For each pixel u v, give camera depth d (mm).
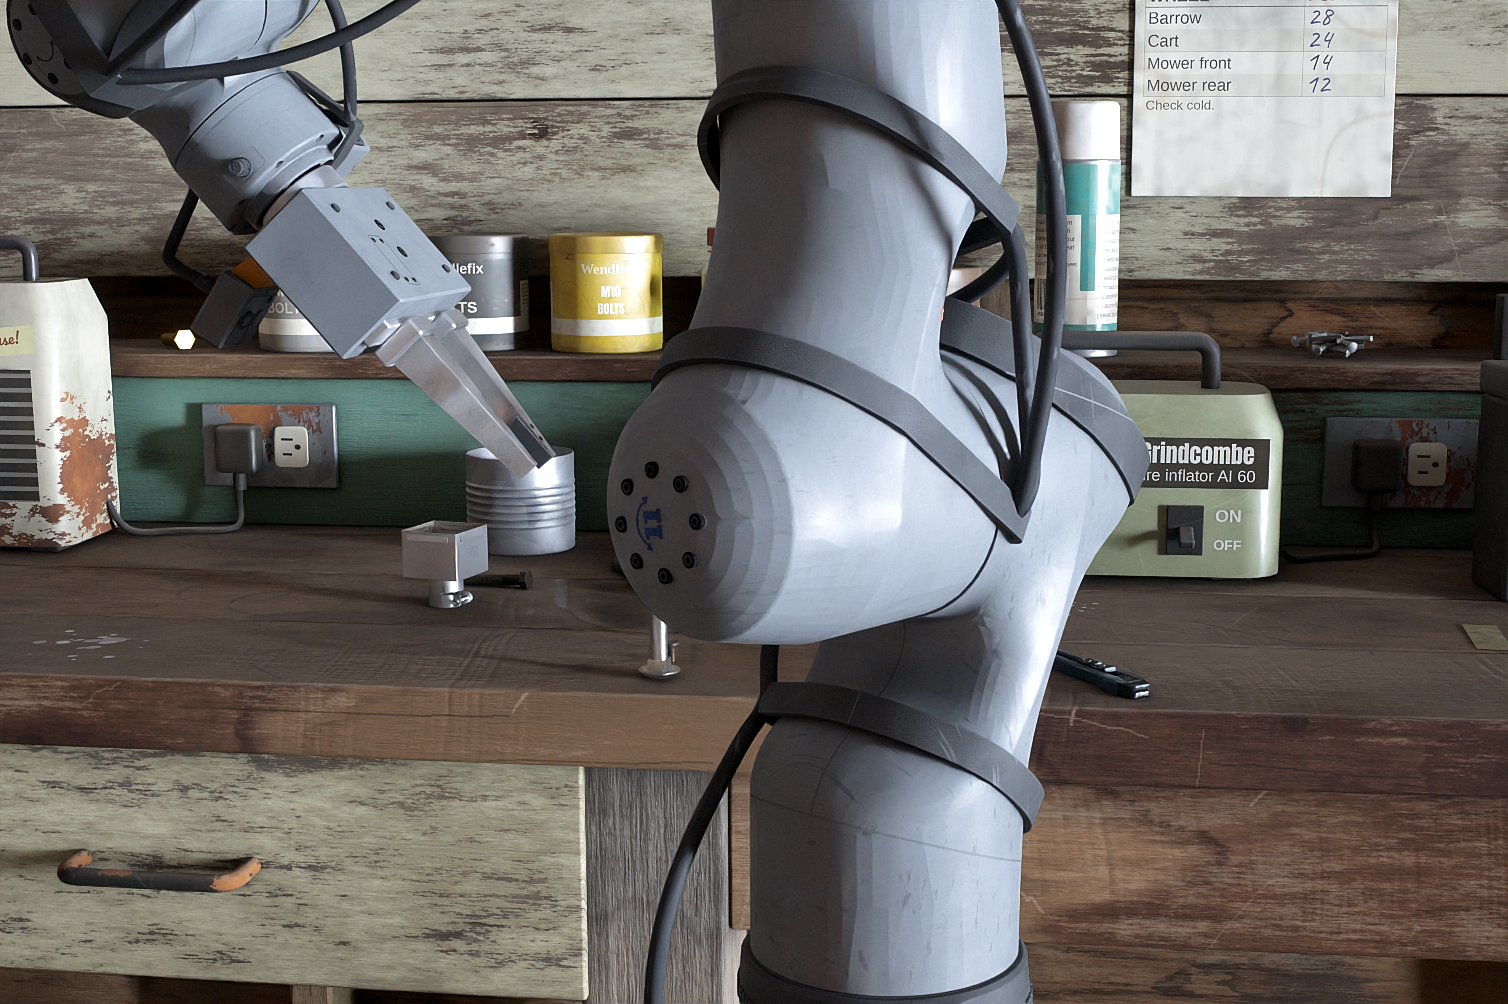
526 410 1659
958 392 763
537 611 1374
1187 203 1677
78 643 1285
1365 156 1649
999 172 769
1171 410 1438
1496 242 1649
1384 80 1637
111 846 1252
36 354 1557
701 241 1736
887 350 725
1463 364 1551
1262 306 1789
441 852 1222
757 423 700
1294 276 1675
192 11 1052
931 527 738
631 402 1646
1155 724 1122
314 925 1242
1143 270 1691
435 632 1313
